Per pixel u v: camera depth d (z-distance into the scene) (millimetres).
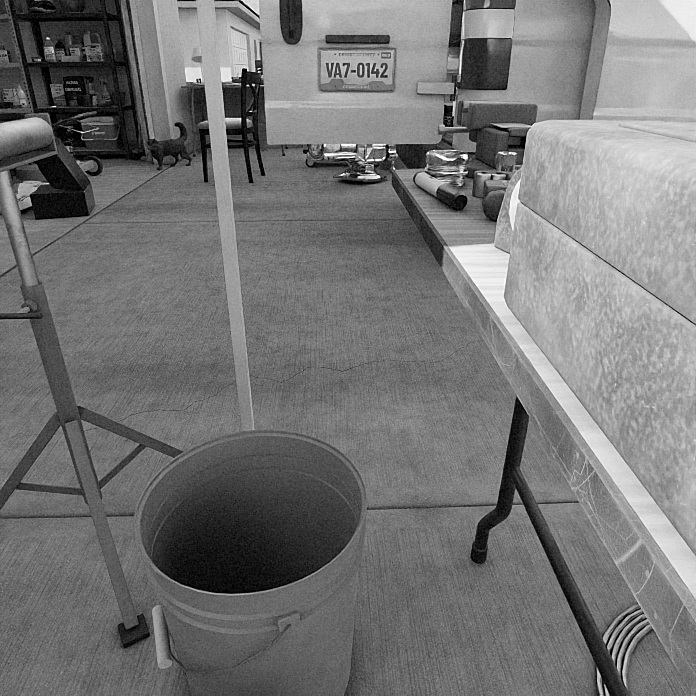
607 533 179
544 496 1219
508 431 1439
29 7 5430
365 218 3484
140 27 4906
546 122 255
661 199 159
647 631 912
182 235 3124
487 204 489
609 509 177
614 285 187
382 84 2232
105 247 2916
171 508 775
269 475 865
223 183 966
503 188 514
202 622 613
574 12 2000
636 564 161
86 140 5787
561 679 847
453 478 1273
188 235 3124
